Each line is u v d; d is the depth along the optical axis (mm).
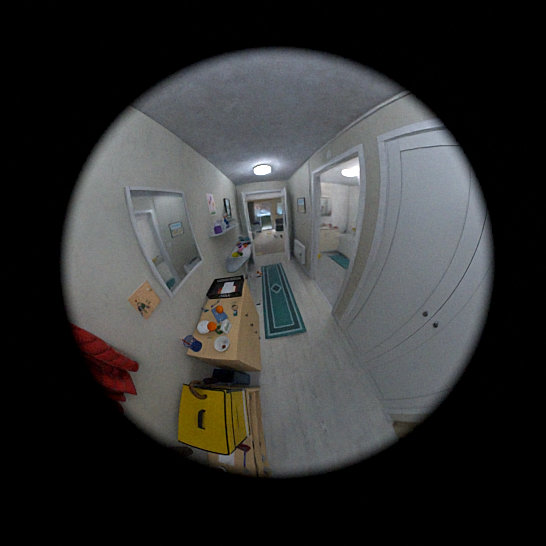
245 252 1590
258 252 3829
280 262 3004
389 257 510
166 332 329
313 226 1650
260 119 395
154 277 349
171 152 311
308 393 554
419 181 169
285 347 1060
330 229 2877
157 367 174
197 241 814
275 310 1591
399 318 402
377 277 627
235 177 1742
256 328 1112
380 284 603
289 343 1103
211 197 1076
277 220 6857
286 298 1800
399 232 403
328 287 1917
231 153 848
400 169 239
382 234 536
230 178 1730
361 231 738
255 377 744
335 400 424
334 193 2752
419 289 287
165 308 379
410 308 333
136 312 200
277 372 794
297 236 2685
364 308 774
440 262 163
